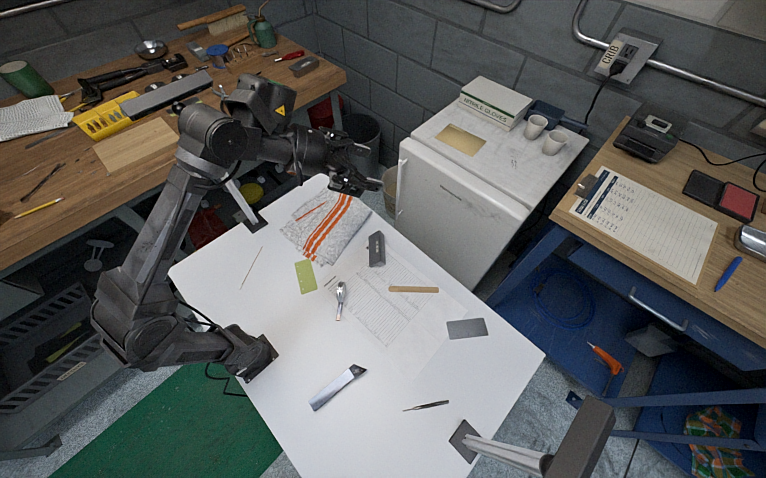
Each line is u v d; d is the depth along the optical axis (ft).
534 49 3.214
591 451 0.957
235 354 1.867
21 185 2.548
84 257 4.814
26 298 2.628
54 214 2.389
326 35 5.392
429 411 2.237
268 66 3.661
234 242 3.013
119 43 3.644
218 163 1.173
